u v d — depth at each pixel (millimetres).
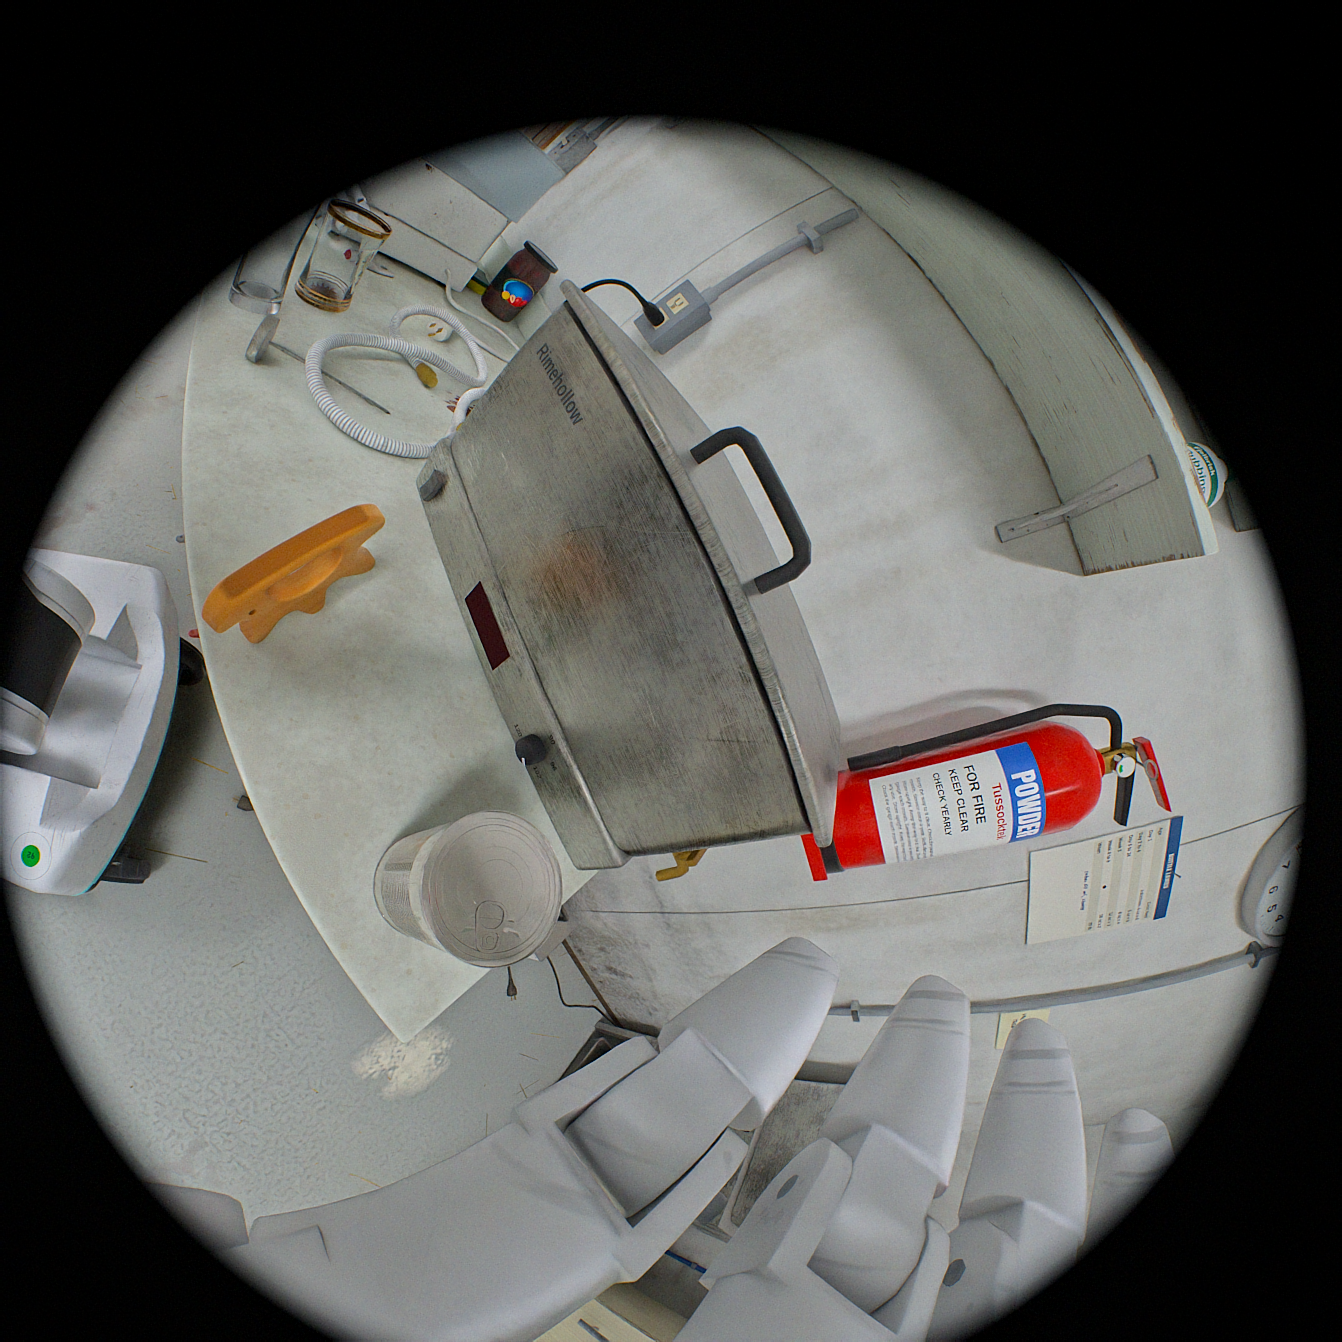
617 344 147
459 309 336
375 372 226
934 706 444
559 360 154
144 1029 283
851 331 288
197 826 489
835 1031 747
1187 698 226
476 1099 798
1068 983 416
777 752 187
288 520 171
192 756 501
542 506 201
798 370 348
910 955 585
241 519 143
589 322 135
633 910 941
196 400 98
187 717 498
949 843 354
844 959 666
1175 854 271
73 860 174
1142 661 258
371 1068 630
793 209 206
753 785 201
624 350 155
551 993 1129
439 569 277
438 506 246
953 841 350
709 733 204
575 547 201
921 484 345
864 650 471
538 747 270
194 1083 319
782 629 231
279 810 156
